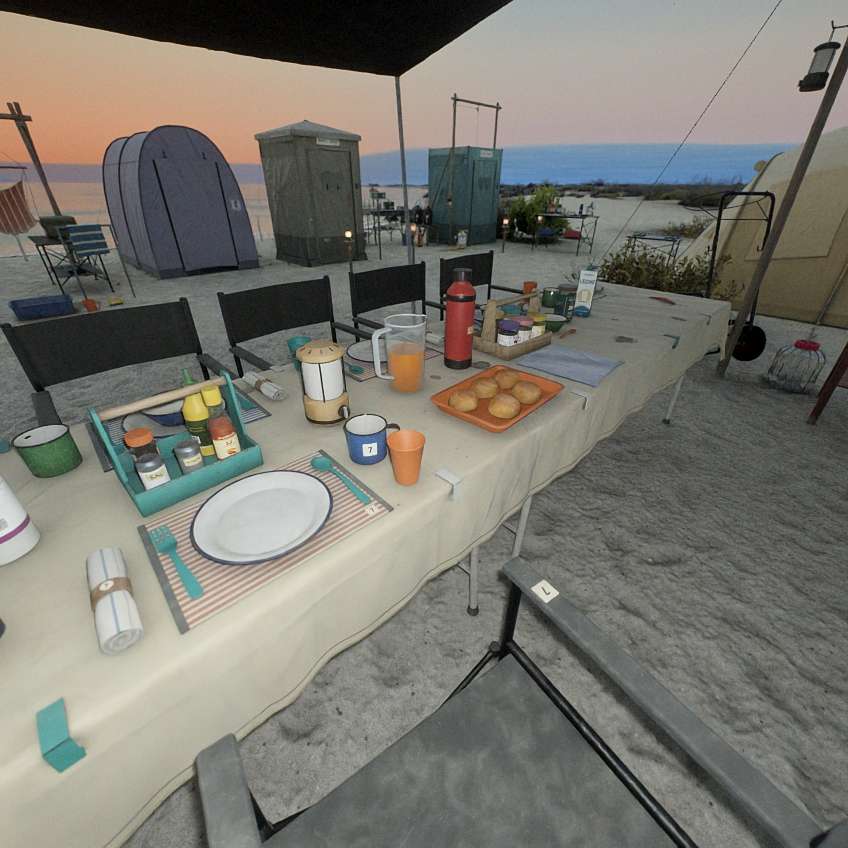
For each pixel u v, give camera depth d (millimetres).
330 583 657
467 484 851
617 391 1325
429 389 1190
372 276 2119
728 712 1109
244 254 6678
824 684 1173
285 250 7445
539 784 624
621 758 1018
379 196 7189
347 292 5401
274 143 7005
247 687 603
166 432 960
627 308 2001
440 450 918
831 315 4178
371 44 2489
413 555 798
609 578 1486
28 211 6138
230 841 423
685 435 2346
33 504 754
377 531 702
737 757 489
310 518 716
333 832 574
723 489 1929
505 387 1168
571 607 662
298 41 2245
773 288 4445
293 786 966
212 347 3551
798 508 1818
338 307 4738
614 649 602
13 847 437
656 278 3750
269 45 2243
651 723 1085
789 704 1127
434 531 826
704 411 2600
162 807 932
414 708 1112
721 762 485
